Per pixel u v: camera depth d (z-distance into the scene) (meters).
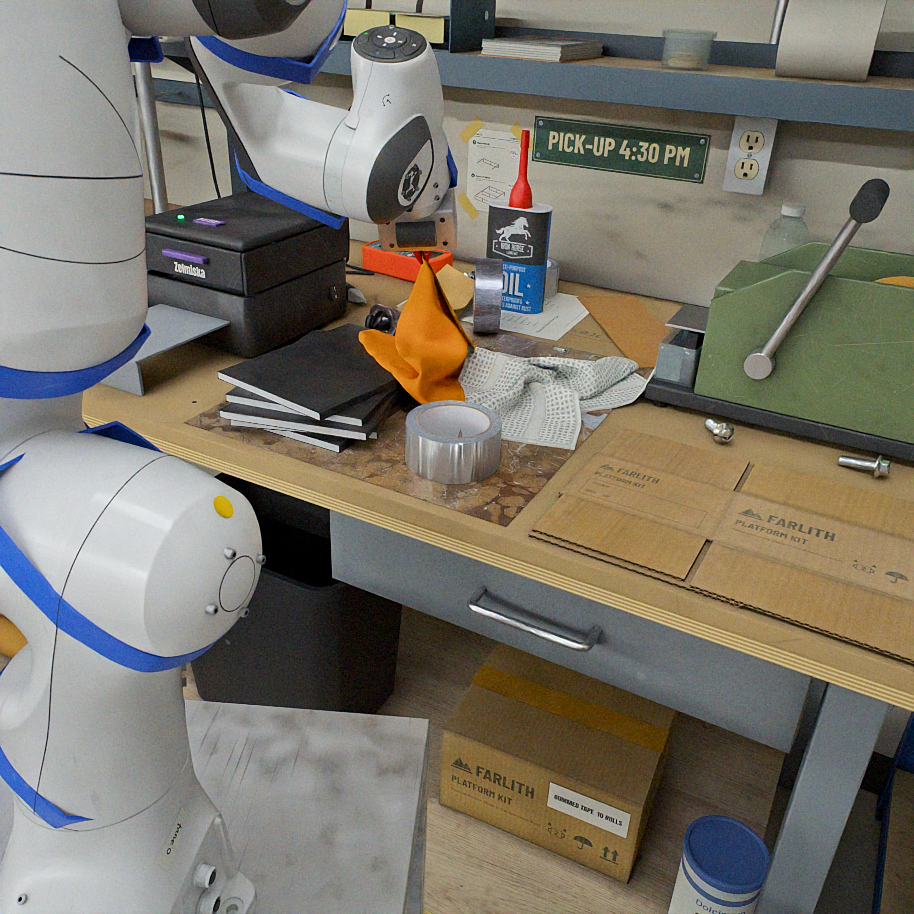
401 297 1.431
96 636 0.435
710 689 0.840
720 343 1.022
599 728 1.325
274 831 0.707
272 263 1.144
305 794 0.739
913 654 0.692
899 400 0.954
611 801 1.225
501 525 0.843
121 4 0.438
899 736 1.627
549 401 1.060
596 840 1.273
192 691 1.588
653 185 1.422
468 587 0.937
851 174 1.282
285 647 1.361
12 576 0.435
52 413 0.490
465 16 1.240
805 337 0.973
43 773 0.516
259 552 0.473
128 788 0.539
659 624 0.837
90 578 0.420
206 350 1.198
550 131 1.464
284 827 0.710
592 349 1.262
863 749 0.787
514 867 1.302
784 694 0.803
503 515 0.857
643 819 1.264
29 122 0.375
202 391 1.082
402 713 1.561
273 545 1.647
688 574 0.779
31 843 0.553
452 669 1.665
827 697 0.783
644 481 0.914
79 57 0.382
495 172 1.542
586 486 0.899
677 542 0.816
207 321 1.146
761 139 1.276
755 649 0.745
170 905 0.569
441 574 0.948
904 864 1.453
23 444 0.462
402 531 0.888
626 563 0.790
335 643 1.328
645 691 0.880
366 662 1.444
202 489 0.445
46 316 0.405
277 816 0.719
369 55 0.799
